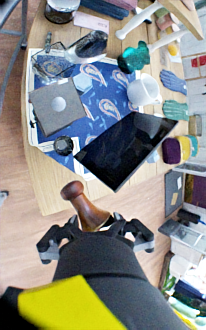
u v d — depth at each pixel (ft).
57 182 0.998
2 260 1.684
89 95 1.126
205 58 4.896
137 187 5.209
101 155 1.007
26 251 2.296
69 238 0.461
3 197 1.808
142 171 1.714
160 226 6.697
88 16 0.900
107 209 4.293
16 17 1.381
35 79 0.763
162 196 6.511
